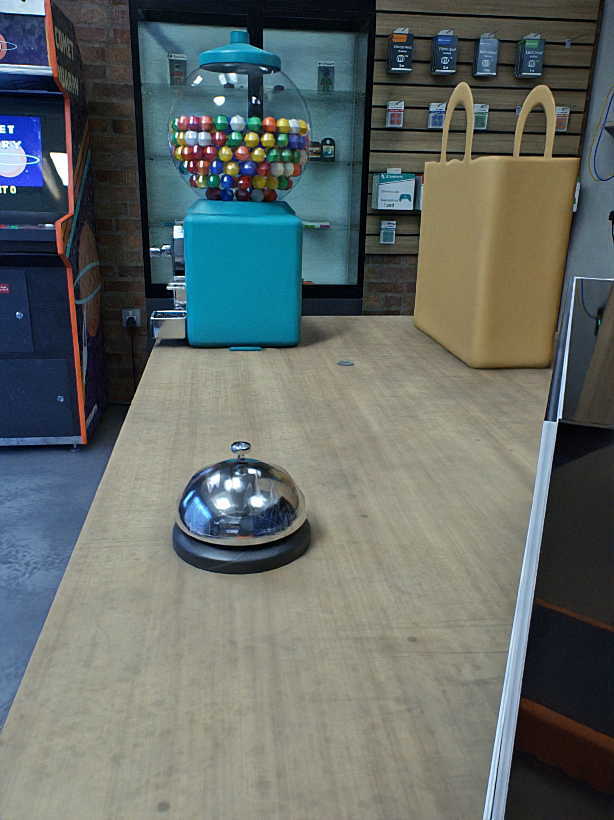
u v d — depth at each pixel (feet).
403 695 0.978
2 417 9.319
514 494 1.619
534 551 0.577
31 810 0.793
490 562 1.325
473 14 10.654
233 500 1.263
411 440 1.945
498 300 2.632
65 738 0.893
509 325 2.673
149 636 1.091
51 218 9.054
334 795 0.818
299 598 1.197
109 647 1.064
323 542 1.384
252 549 1.275
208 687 0.985
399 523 1.468
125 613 1.147
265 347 2.993
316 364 2.733
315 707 0.952
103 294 11.374
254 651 1.061
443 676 1.017
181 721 0.923
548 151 2.755
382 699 0.969
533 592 0.588
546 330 2.691
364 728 0.918
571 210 2.560
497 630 1.125
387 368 2.696
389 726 0.922
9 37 8.165
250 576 1.260
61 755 0.867
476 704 0.965
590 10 10.844
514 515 1.516
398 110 10.777
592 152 11.302
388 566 1.303
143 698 0.962
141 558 1.312
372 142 11.049
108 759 0.862
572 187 2.529
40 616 6.072
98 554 1.324
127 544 1.361
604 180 10.100
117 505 1.522
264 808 0.800
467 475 1.719
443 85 10.971
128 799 0.808
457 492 1.623
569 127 11.357
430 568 1.300
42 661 1.031
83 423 9.493
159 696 0.966
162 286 10.027
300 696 0.971
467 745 0.895
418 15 10.562
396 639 1.096
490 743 0.899
